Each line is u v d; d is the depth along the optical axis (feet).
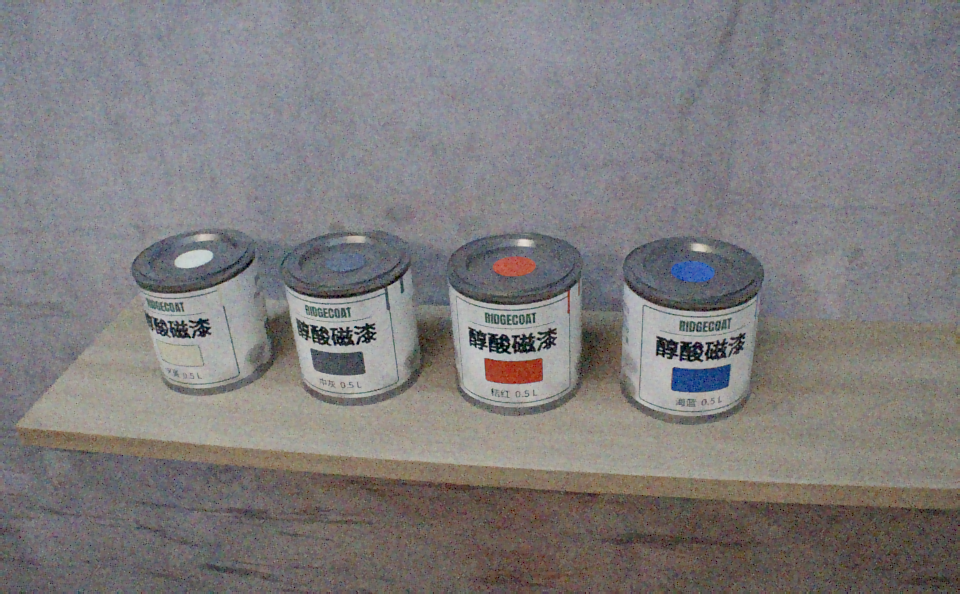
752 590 2.817
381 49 2.107
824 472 1.764
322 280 1.949
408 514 2.898
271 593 3.249
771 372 2.079
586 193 2.209
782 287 2.245
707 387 1.882
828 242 2.158
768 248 2.197
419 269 2.408
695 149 2.100
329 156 2.279
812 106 1.993
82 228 2.536
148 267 2.066
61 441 2.069
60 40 2.232
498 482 1.880
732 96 2.017
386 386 2.071
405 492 2.848
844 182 2.072
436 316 2.403
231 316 2.075
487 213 2.286
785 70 1.963
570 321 1.941
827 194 2.095
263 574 3.199
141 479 3.053
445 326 2.356
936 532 2.568
